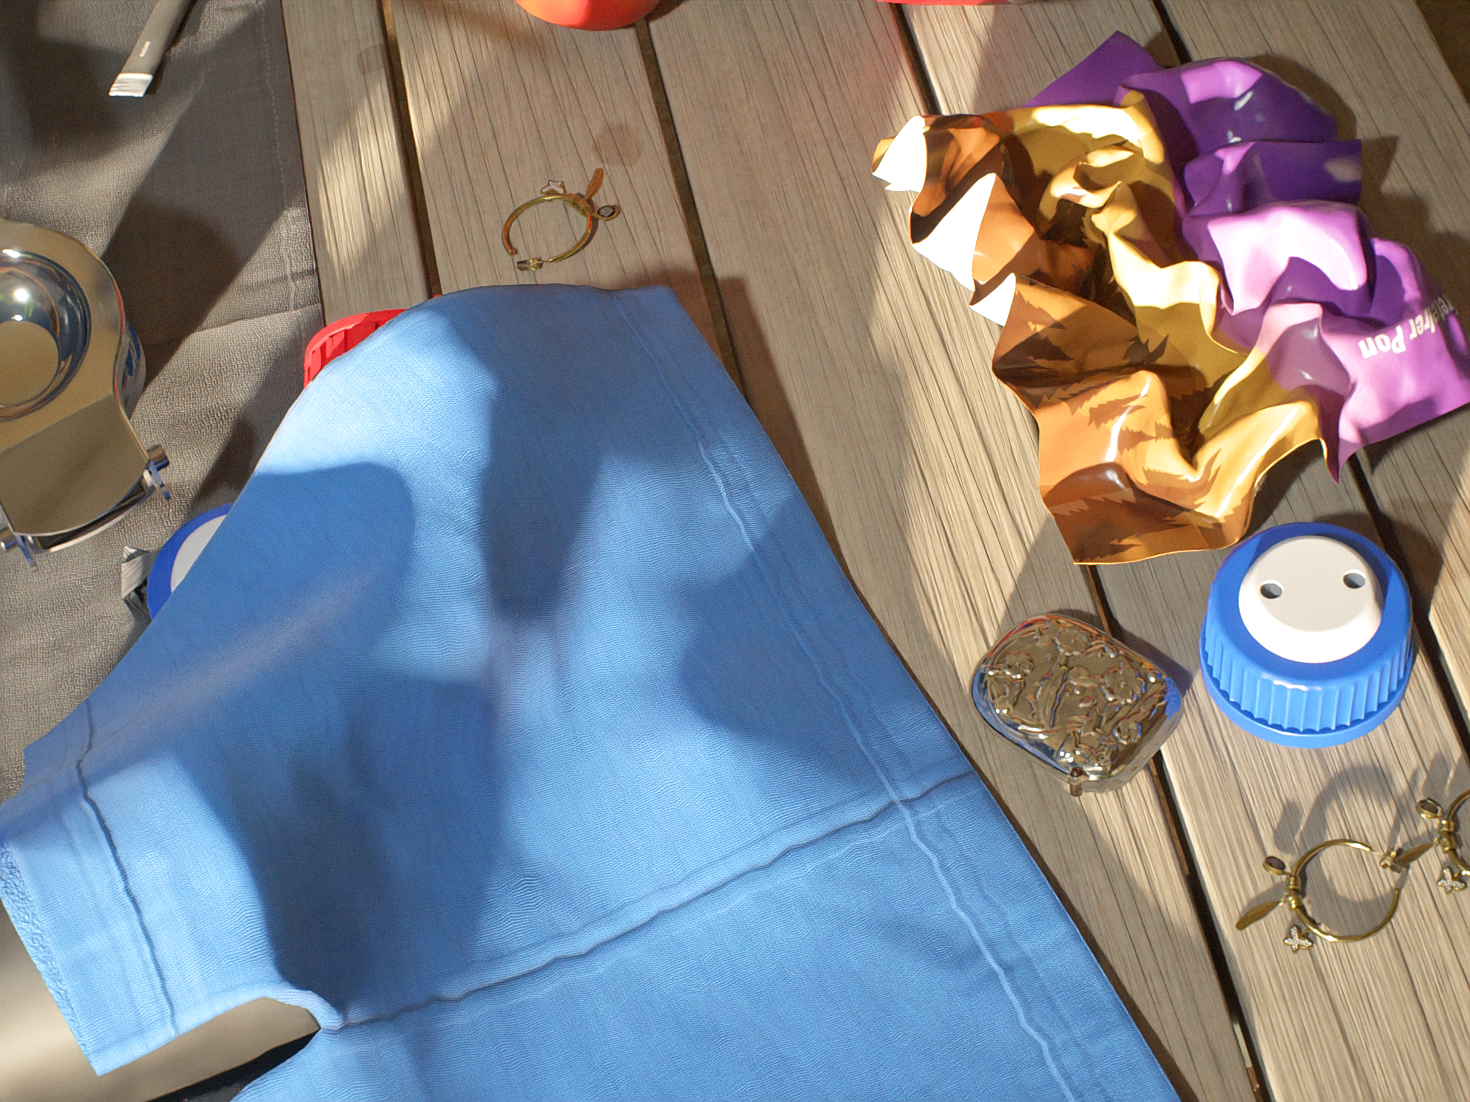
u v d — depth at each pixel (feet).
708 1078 2.186
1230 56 2.760
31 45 2.965
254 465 2.596
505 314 2.347
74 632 2.513
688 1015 2.218
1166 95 2.623
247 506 2.351
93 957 2.018
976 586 2.437
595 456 2.373
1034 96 2.757
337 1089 2.094
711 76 2.821
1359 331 2.395
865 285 2.642
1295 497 2.452
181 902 2.019
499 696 2.264
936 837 2.283
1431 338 2.410
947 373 2.572
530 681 2.293
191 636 2.332
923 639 2.412
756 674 2.350
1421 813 2.255
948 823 2.290
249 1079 2.134
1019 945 2.221
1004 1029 2.181
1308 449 2.479
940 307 2.617
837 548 2.476
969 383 2.563
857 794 2.301
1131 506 2.459
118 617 2.514
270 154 2.825
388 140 2.822
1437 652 2.369
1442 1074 2.130
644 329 2.474
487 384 2.296
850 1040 2.191
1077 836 2.287
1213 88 2.634
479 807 2.255
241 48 2.920
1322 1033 2.163
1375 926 2.209
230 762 2.074
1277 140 2.627
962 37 2.814
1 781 2.429
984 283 2.538
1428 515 2.425
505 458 2.288
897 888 2.260
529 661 2.289
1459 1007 2.160
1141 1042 2.157
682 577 2.391
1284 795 2.286
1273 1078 2.147
